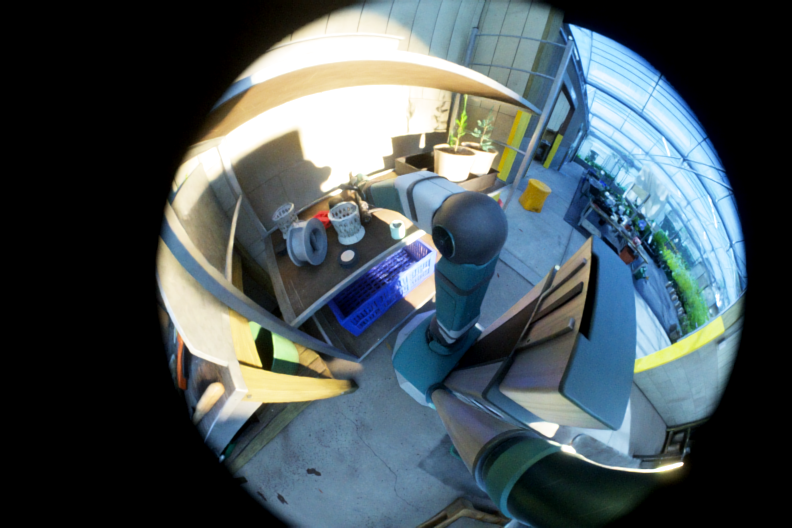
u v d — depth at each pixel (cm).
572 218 245.2
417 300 97.9
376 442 64.6
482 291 29.0
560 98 264.9
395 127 68.3
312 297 37.9
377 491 43.4
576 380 8.1
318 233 41.4
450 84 35.5
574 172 569.9
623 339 10.3
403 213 25.9
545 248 177.4
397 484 49.9
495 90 31.1
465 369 37.3
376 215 58.6
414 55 11.2
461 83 30.8
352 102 40.8
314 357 64.9
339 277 42.7
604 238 231.2
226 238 24.1
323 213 52.6
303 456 42.2
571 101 186.2
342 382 66.0
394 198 25.6
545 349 13.6
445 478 57.2
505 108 67.1
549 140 403.5
